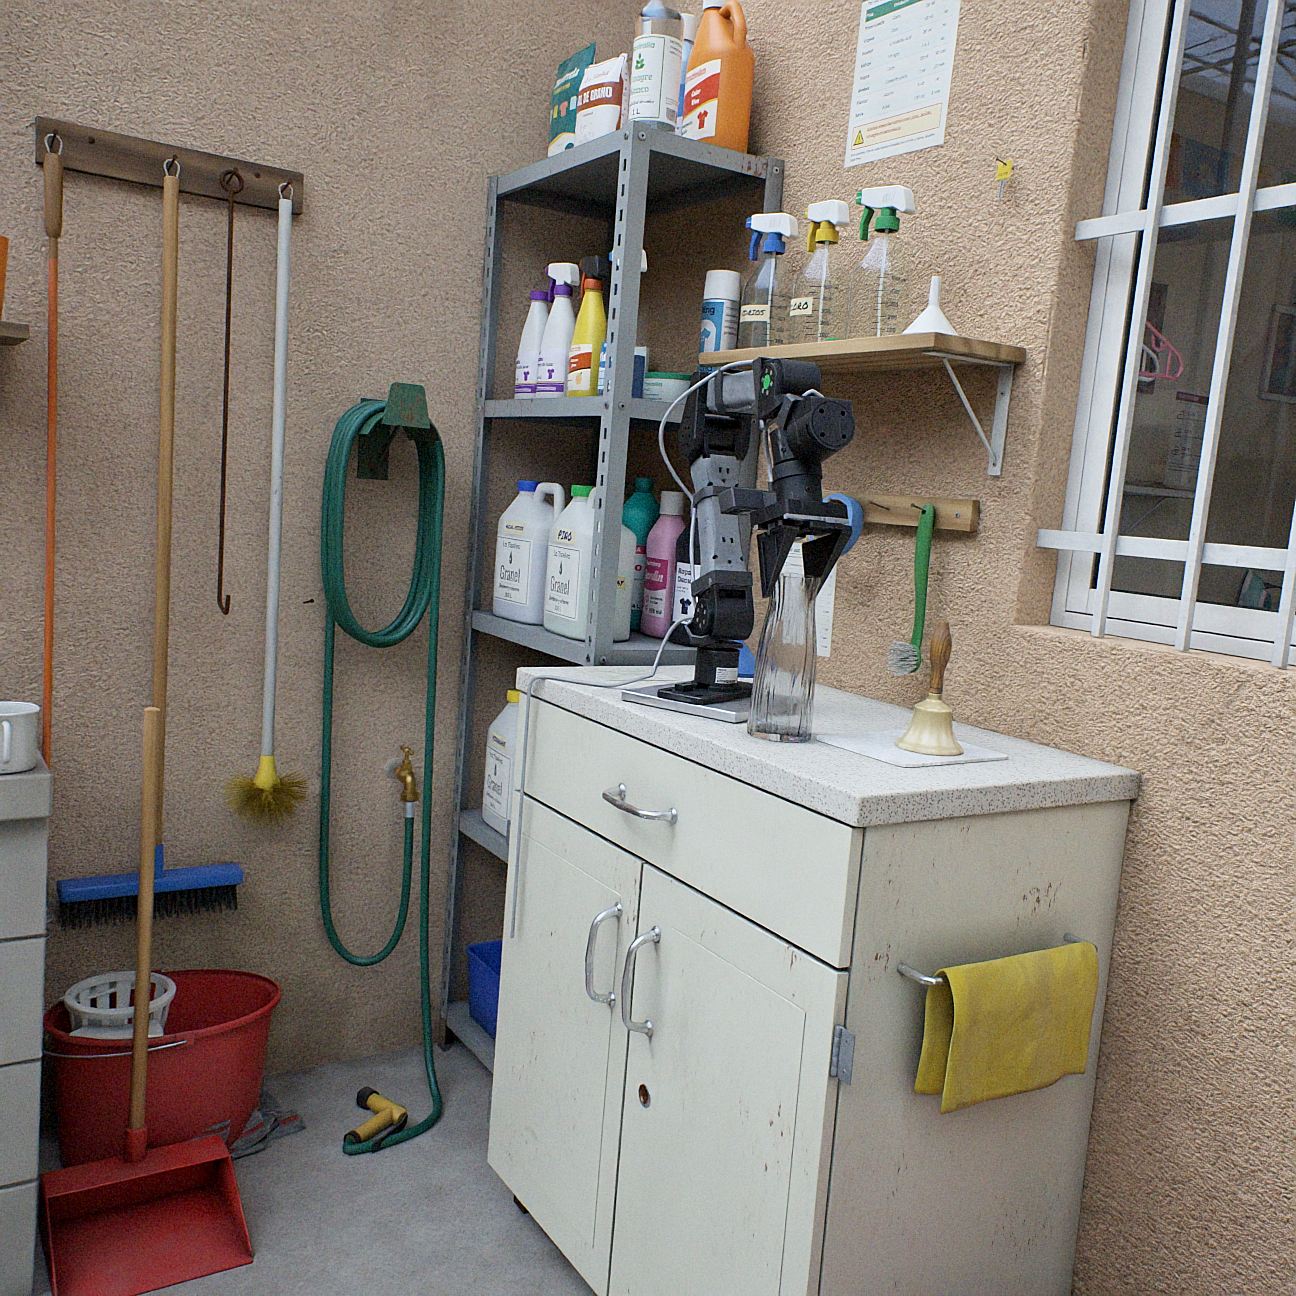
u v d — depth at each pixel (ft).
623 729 5.444
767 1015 4.578
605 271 7.076
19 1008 5.512
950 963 4.544
